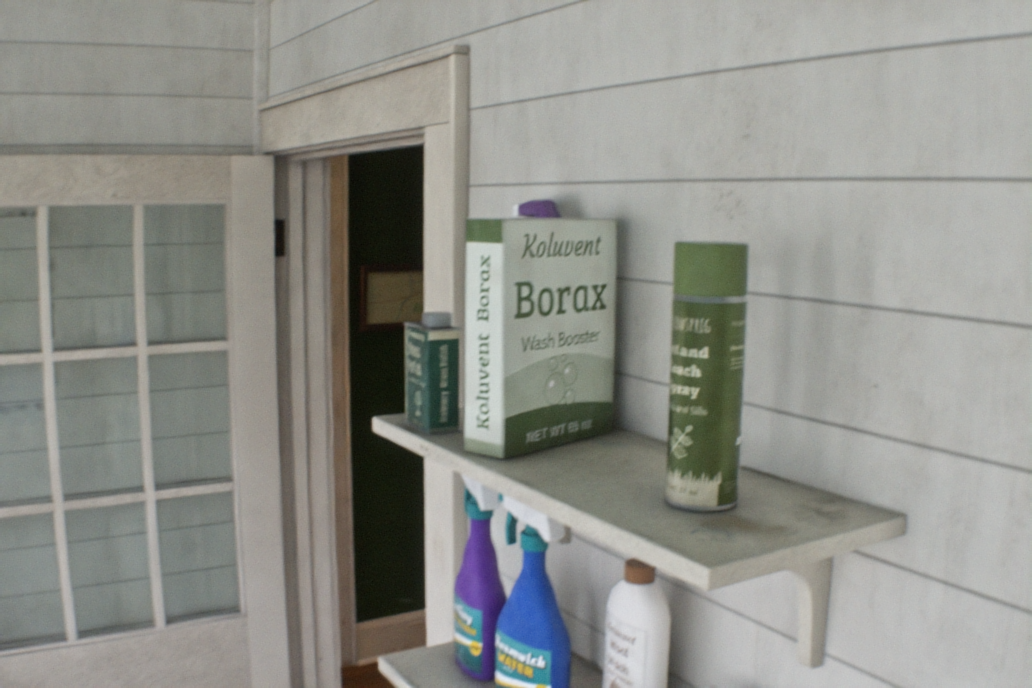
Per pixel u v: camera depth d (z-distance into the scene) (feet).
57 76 6.774
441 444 3.629
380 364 13.222
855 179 2.871
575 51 4.042
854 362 2.924
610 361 3.791
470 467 3.386
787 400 3.171
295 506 7.953
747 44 3.206
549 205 4.008
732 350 2.766
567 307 3.570
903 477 2.788
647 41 3.645
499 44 4.553
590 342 3.688
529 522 3.657
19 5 6.553
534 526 3.638
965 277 2.570
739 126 3.271
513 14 4.432
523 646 3.659
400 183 13.044
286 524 7.964
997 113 2.440
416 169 13.138
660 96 3.607
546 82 4.241
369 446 13.284
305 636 8.128
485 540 4.060
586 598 4.230
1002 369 2.488
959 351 2.602
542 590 3.663
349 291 12.862
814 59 2.965
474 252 3.402
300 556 8.023
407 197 13.122
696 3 3.399
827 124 2.945
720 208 3.381
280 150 7.223
